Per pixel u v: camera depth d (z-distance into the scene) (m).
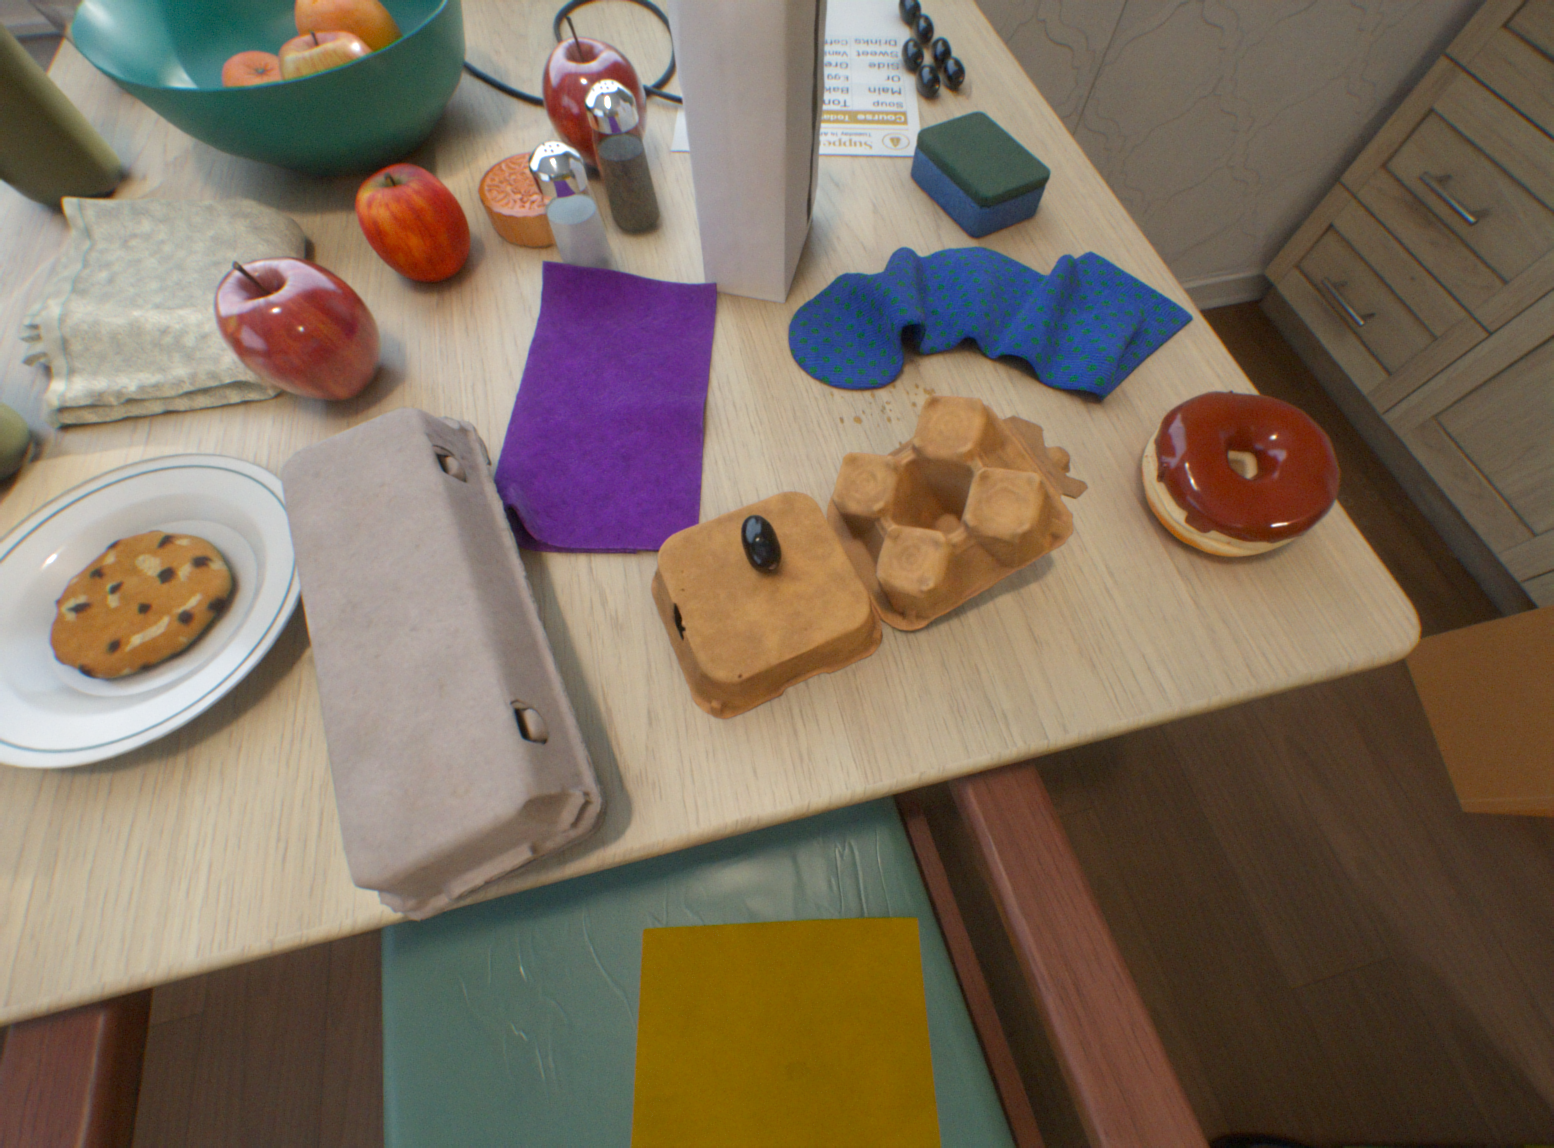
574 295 0.403
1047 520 0.278
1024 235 0.448
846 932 0.501
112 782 0.282
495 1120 0.449
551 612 0.320
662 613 0.317
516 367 0.391
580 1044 0.469
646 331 0.400
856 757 0.289
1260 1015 0.867
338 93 0.384
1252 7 0.887
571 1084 0.459
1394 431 1.179
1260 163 1.137
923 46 0.557
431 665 0.235
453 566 0.252
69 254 0.390
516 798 0.212
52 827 0.274
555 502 0.344
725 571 0.289
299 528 0.264
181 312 0.364
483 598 0.250
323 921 0.259
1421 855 0.957
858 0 0.589
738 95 0.303
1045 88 0.921
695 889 0.515
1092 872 0.943
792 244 0.386
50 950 0.254
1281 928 0.913
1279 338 1.423
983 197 0.418
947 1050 0.469
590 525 0.337
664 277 0.427
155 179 0.468
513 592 0.271
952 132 0.447
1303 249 1.271
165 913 0.260
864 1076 0.462
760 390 0.384
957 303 0.402
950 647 0.313
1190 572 0.332
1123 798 0.989
